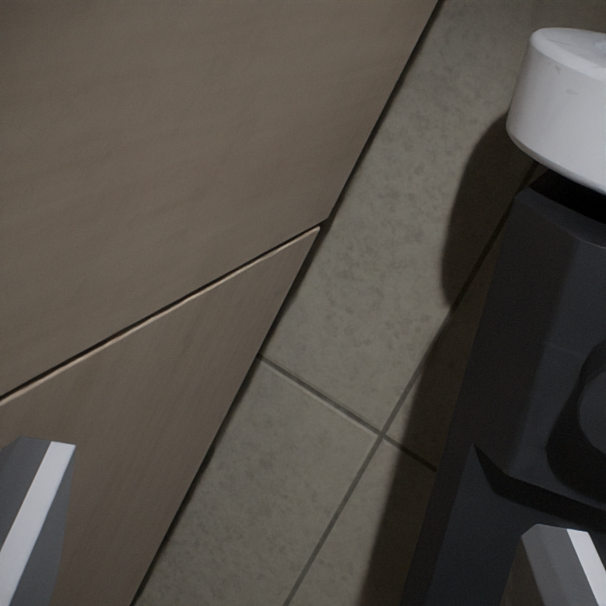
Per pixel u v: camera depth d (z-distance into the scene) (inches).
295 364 32.02
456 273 30.20
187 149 16.96
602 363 20.03
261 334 26.82
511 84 28.70
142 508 25.88
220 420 27.86
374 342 31.25
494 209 29.54
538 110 22.18
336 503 32.69
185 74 15.50
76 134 13.74
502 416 22.15
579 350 21.05
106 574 26.25
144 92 14.72
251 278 23.58
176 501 28.40
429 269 30.37
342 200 30.56
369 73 23.05
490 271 29.95
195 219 18.85
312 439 32.42
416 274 30.49
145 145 15.61
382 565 32.76
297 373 32.07
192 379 23.79
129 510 25.01
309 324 31.63
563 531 6.93
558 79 21.72
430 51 29.04
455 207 29.80
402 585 32.74
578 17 27.91
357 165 30.23
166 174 16.78
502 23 28.41
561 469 21.67
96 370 18.61
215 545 34.06
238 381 27.33
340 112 22.75
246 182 20.08
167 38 14.46
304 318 31.63
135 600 35.26
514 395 21.88
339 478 32.48
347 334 31.40
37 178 13.48
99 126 14.14
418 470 31.79
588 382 19.73
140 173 15.96
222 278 22.06
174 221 18.07
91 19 12.62
